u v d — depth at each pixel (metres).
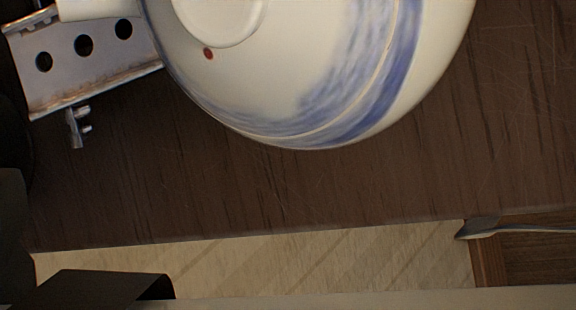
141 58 0.333
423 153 0.303
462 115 0.294
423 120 0.300
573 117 0.280
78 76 0.334
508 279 1.209
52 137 0.368
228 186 0.338
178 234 0.354
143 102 0.345
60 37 0.332
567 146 0.283
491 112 0.290
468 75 0.290
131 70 0.332
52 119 0.365
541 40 0.278
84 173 0.366
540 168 0.288
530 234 1.181
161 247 0.721
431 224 1.081
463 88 0.292
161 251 0.721
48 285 0.071
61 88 0.335
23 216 0.121
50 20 0.331
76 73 0.334
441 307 0.068
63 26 0.332
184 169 0.345
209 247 0.766
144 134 0.348
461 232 0.829
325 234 0.904
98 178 0.363
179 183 0.347
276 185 0.330
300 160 0.323
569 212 1.152
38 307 0.067
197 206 0.347
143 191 0.355
